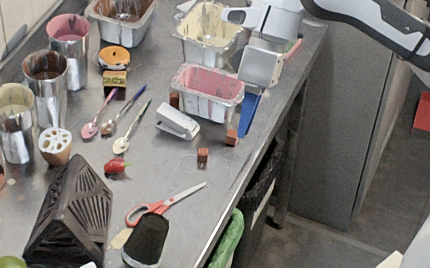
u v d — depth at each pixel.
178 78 2.118
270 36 1.450
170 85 2.244
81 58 2.144
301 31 2.414
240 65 1.435
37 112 2.088
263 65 1.428
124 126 2.138
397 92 2.864
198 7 2.313
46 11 2.264
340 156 2.829
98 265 1.837
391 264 2.086
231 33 2.343
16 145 1.987
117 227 1.928
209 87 2.174
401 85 2.932
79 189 1.849
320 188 2.971
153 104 2.194
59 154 1.976
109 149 2.085
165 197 1.992
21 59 2.190
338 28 2.487
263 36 1.452
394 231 3.084
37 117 2.107
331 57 2.569
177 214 1.960
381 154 3.129
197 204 1.982
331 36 2.517
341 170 2.870
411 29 1.328
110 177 2.026
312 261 2.980
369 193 3.199
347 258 2.994
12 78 2.178
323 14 1.343
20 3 2.126
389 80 2.539
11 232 1.906
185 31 2.287
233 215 2.463
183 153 2.086
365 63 2.531
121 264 1.862
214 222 1.945
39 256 1.851
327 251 3.011
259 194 2.529
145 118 2.160
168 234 1.921
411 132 3.415
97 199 1.910
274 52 1.456
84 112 2.165
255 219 2.691
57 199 1.811
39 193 1.984
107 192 1.960
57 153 1.970
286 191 2.911
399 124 3.448
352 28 2.467
